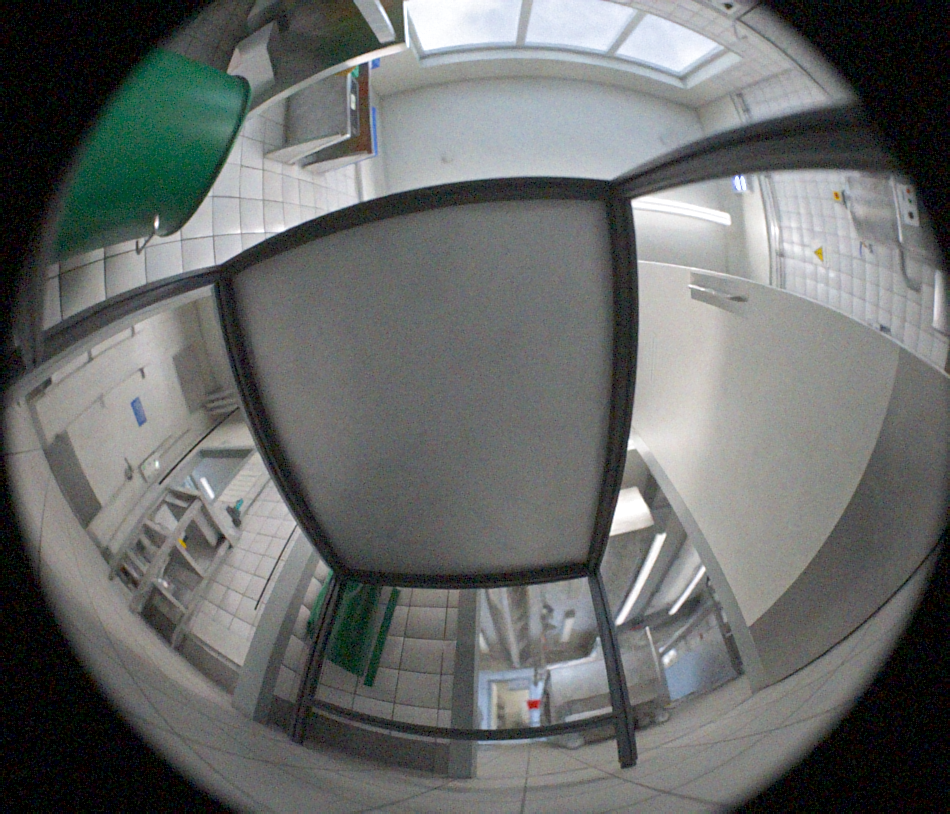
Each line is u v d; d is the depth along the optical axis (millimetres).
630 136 1969
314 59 301
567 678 1720
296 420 696
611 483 710
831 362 335
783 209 1233
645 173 318
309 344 613
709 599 5092
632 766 191
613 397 642
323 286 560
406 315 590
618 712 387
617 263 508
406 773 289
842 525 242
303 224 464
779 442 570
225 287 511
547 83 1748
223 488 1746
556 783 208
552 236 522
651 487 3512
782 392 553
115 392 1241
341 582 898
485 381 647
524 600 3646
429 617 960
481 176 2289
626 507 2795
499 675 5594
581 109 1881
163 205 188
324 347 617
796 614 294
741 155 123
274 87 326
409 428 697
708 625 4787
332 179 1324
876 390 175
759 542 602
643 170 310
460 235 525
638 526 2534
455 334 607
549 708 1716
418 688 665
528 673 5542
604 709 1041
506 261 545
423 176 2282
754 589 553
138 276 300
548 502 787
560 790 156
